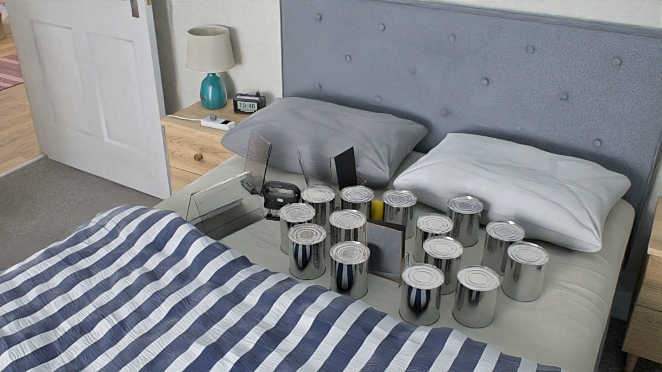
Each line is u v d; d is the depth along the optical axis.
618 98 2.028
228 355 1.359
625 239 1.956
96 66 3.063
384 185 2.046
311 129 2.167
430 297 1.506
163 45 3.030
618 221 2.000
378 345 1.387
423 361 1.343
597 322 1.599
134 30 2.808
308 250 1.659
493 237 1.685
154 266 1.644
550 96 2.131
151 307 1.494
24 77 3.474
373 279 1.713
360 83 2.470
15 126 4.016
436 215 1.786
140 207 1.883
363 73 2.439
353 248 1.638
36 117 3.558
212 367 1.330
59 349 1.381
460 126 2.339
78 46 3.056
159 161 3.102
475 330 1.539
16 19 3.221
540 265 1.580
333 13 2.400
